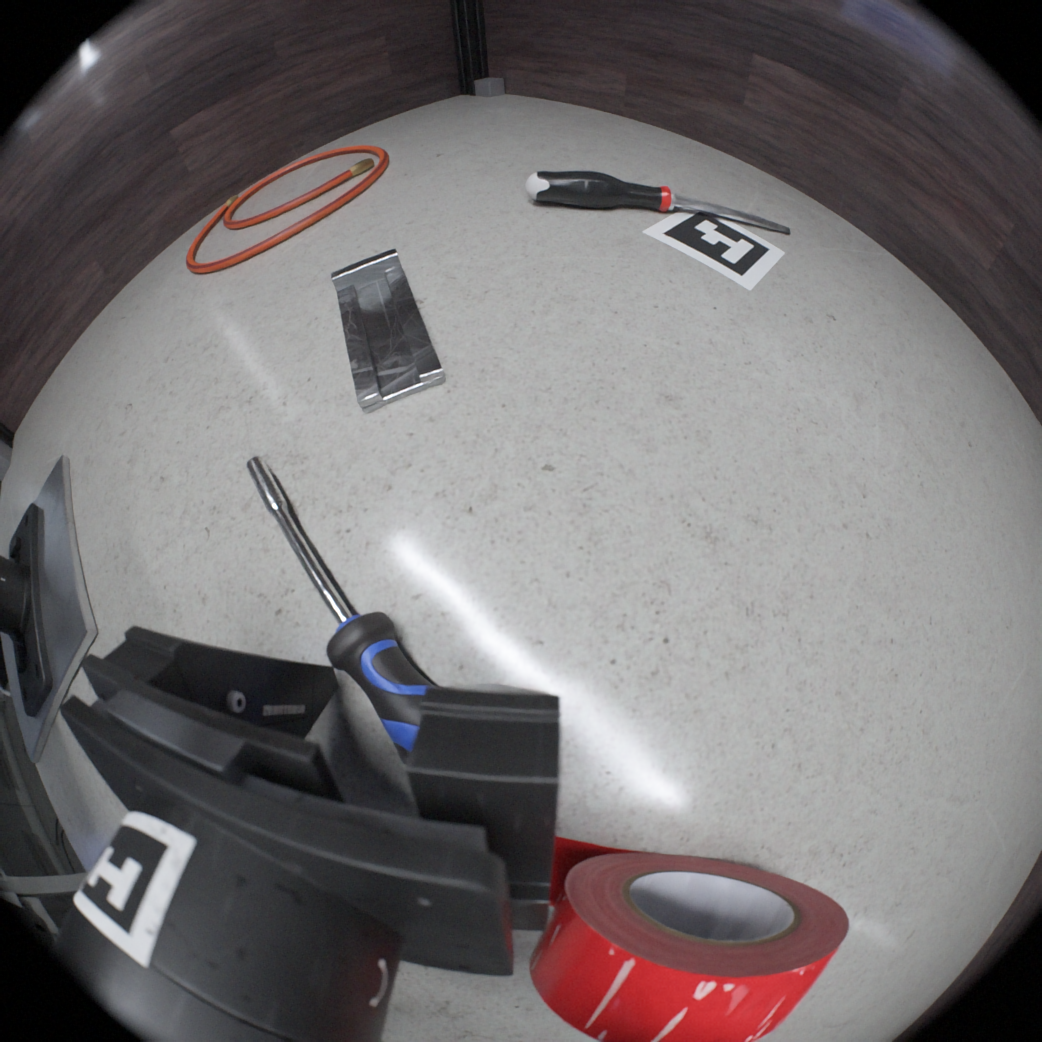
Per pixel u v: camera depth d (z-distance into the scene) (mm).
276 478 209
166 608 183
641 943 65
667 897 113
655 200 277
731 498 196
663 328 237
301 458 212
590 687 168
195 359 253
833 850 126
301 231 309
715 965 51
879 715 150
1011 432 213
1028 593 158
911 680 154
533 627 178
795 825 136
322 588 167
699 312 243
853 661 163
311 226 311
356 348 225
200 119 242
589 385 222
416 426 216
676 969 51
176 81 153
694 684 166
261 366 241
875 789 135
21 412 270
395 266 252
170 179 284
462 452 209
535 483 202
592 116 413
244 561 192
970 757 126
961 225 186
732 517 193
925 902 86
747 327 239
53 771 127
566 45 338
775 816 139
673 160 346
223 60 178
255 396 231
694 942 64
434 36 349
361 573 188
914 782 131
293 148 398
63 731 144
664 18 221
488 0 287
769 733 155
